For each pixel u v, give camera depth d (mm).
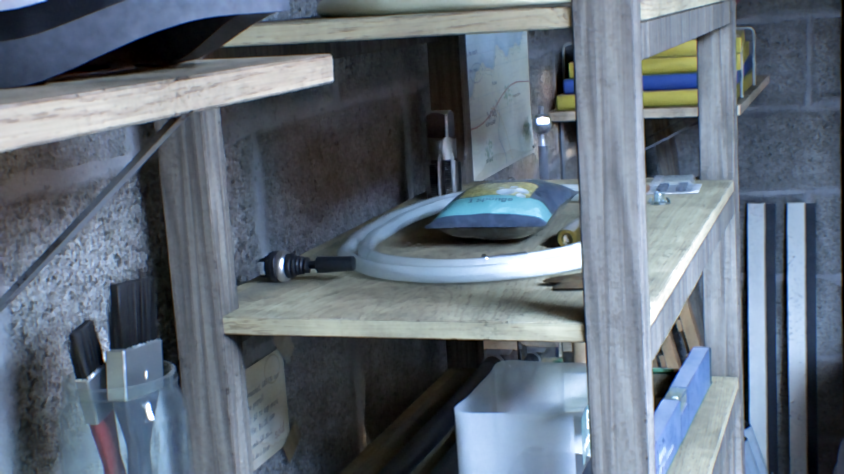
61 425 1009
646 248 1000
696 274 1309
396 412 1718
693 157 3495
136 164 837
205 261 1092
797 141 3404
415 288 1159
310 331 1077
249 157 1307
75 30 681
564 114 2510
